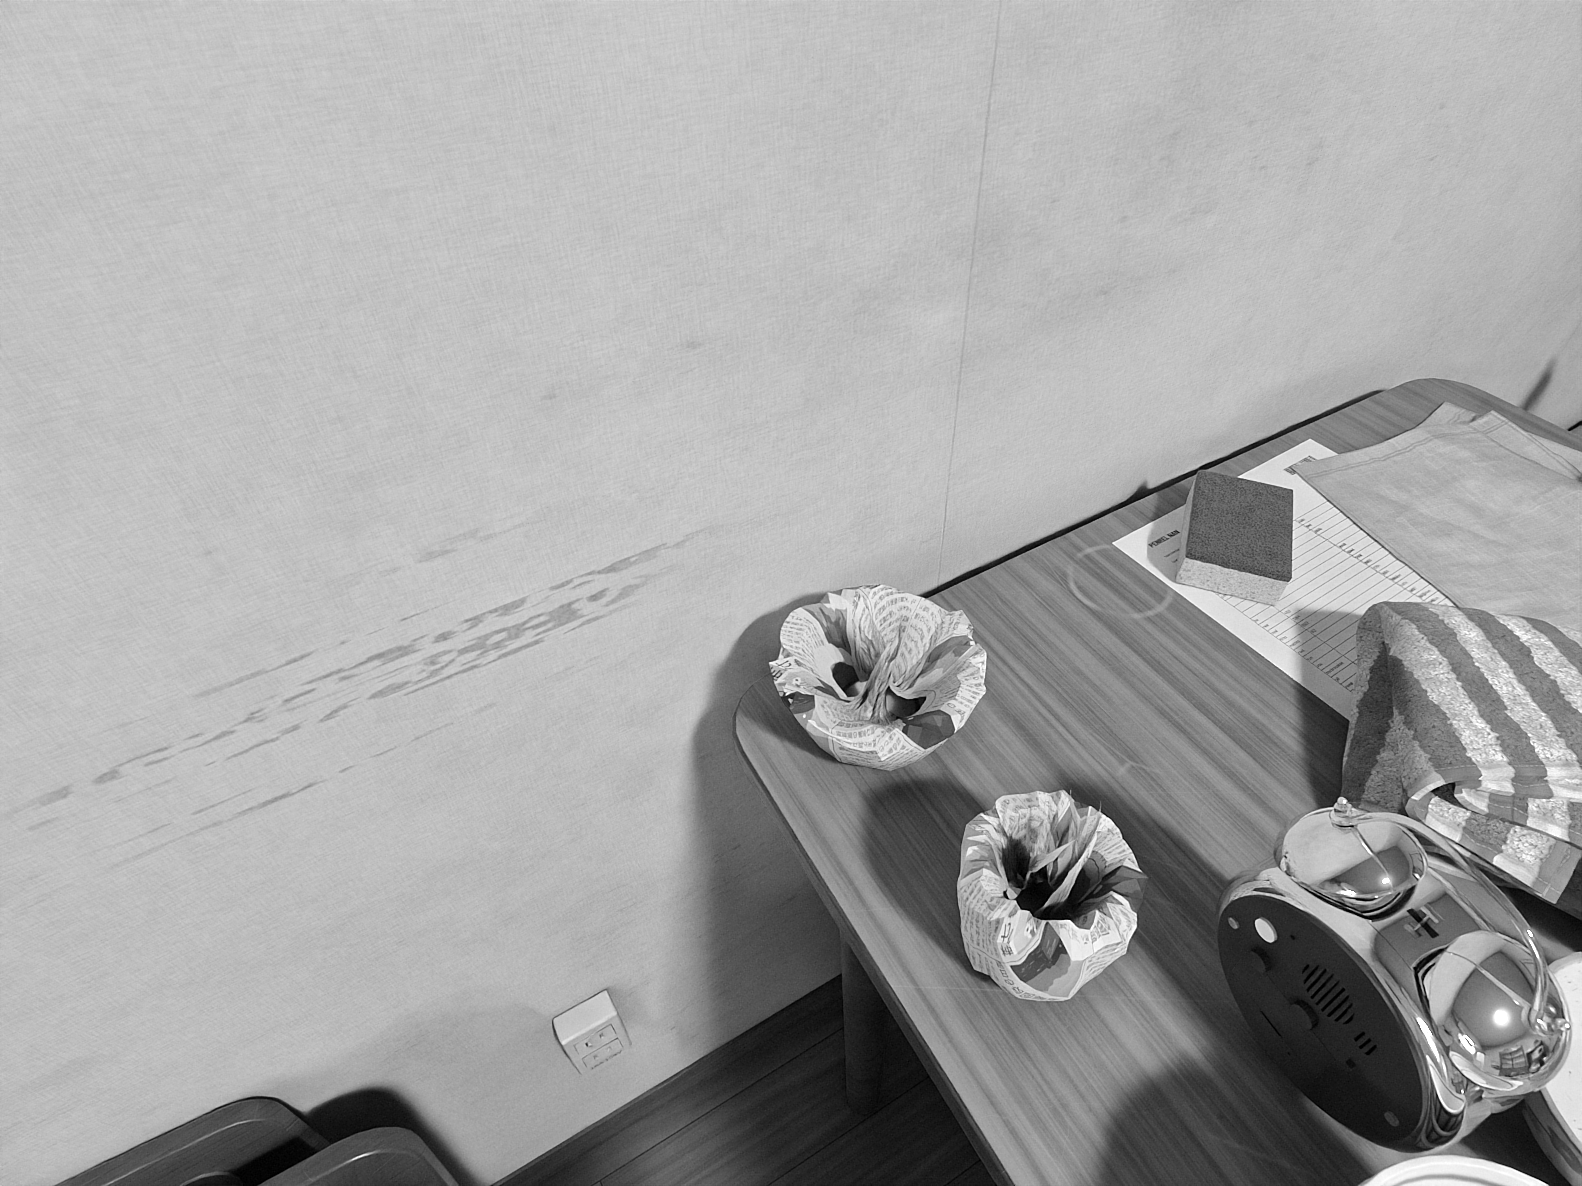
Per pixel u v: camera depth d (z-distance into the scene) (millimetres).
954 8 413
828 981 1107
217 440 365
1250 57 525
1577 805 460
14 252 297
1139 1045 433
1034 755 552
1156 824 517
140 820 457
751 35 374
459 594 472
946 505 640
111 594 381
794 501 558
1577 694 493
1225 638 615
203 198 314
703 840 751
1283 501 665
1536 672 506
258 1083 643
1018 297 549
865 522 605
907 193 461
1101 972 437
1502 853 461
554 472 456
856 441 553
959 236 496
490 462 434
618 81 359
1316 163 616
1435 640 522
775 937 947
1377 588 645
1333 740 554
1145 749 553
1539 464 723
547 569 492
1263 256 651
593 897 718
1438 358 907
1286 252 662
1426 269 784
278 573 413
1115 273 580
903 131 438
